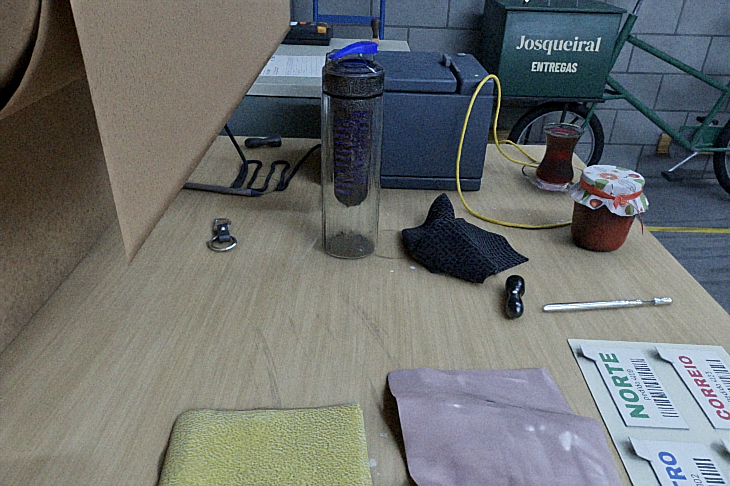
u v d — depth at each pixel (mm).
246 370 517
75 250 656
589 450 411
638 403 495
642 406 492
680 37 3071
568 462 401
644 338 580
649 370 533
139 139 236
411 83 809
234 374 512
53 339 547
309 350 545
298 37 1475
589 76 2594
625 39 2733
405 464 433
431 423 438
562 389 510
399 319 593
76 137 652
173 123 278
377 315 598
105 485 409
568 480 390
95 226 704
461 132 820
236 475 412
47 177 593
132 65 228
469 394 482
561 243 751
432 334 573
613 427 472
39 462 425
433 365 532
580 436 421
